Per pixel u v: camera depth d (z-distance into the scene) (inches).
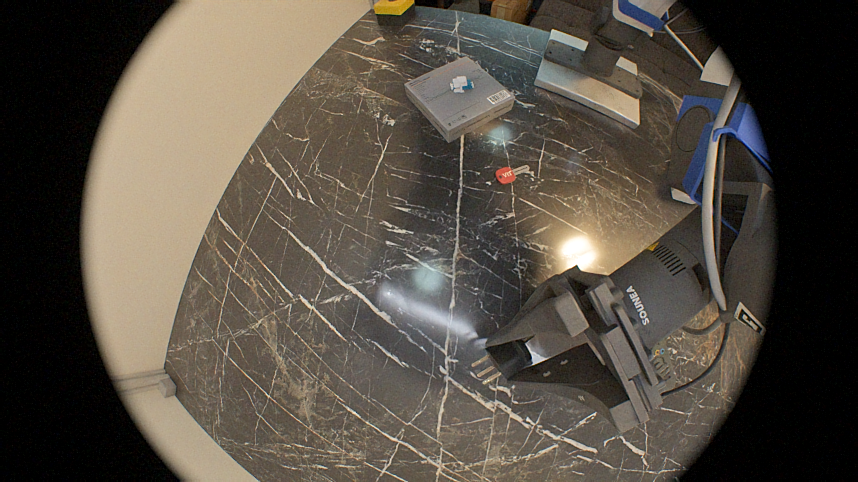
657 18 6.28
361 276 12.11
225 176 14.12
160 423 8.19
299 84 16.24
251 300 12.37
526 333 5.96
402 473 9.44
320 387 10.91
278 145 14.81
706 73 3.11
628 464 8.02
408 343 11.14
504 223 12.06
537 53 14.85
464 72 13.29
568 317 3.95
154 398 9.45
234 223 13.74
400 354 11.04
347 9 16.09
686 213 11.04
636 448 8.23
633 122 12.20
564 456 8.84
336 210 13.10
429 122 13.91
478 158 13.04
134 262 8.97
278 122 15.40
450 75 13.31
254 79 12.70
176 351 12.01
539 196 12.22
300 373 11.16
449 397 10.33
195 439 9.24
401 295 11.71
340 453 9.91
